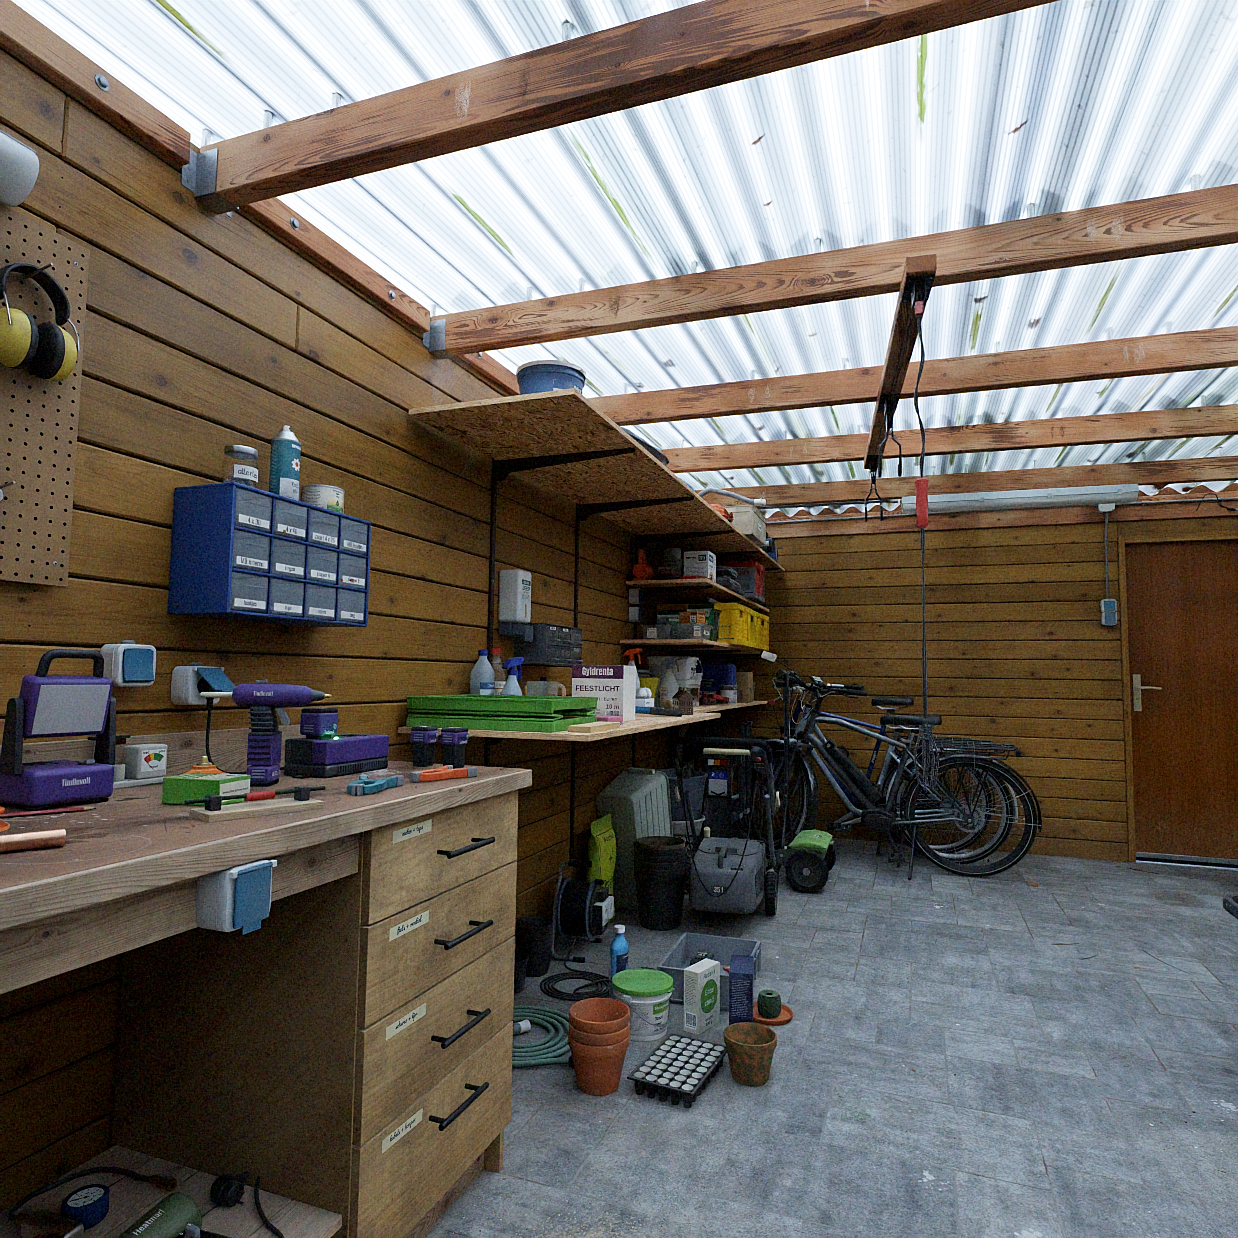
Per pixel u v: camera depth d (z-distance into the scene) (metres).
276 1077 1.383
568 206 2.011
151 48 1.503
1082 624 5.177
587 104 1.435
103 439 1.531
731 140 1.747
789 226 2.074
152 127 1.607
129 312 1.586
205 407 1.754
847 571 5.726
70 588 1.468
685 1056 2.242
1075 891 4.266
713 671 5.115
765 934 3.474
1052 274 2.274
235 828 1.111
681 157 1.787
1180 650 5.008
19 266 1.332
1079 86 1.593
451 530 2.681
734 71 1.352
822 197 1.973
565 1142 1.901
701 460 4.045
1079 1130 1.983
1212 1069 2.308
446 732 1.856
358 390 2.239
